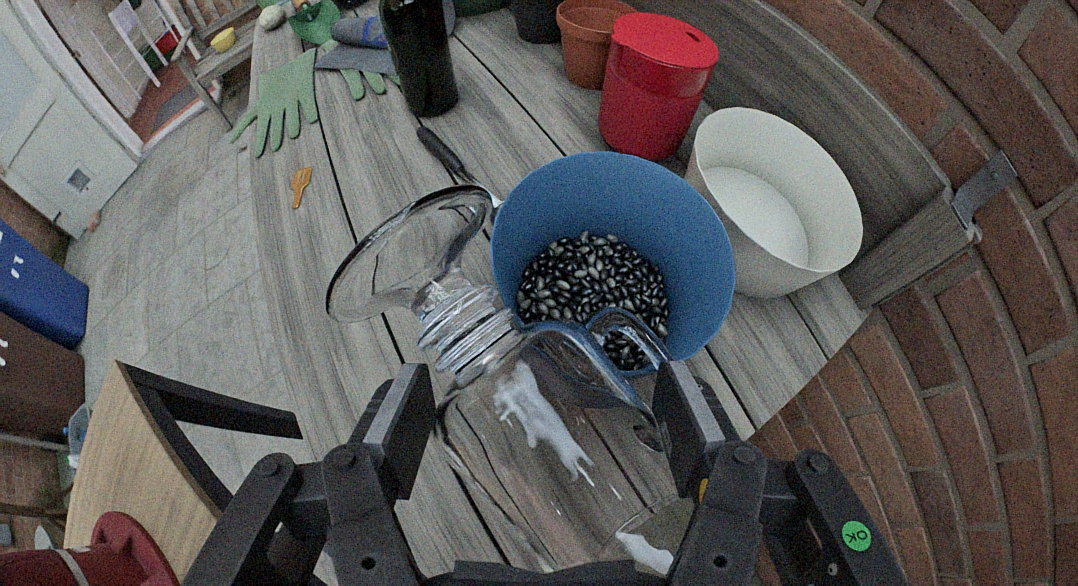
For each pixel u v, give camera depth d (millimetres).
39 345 725
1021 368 140
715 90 360
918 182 193
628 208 255
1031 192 98
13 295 564
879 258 246
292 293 291
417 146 348
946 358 234
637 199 244
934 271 208
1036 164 85
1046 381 109
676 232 241
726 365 272
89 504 172
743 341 279
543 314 264
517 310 267
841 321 285
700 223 216
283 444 1024
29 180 754
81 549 109
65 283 1000
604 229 282
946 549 235
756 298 293
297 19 461
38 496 574
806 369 270
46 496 637
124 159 1417
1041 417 114
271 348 1140
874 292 265
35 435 718
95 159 1207
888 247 233
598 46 317
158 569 160
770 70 279
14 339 545
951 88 135
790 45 241
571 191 243
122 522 167
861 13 174
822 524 53
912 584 296
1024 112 78
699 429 82
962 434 220
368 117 368
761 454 71
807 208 308
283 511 62
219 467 975
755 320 285
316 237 311
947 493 242
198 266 1260
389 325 283
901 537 326
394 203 323
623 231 278
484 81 387
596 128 358
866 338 342
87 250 1334
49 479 714
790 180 313
